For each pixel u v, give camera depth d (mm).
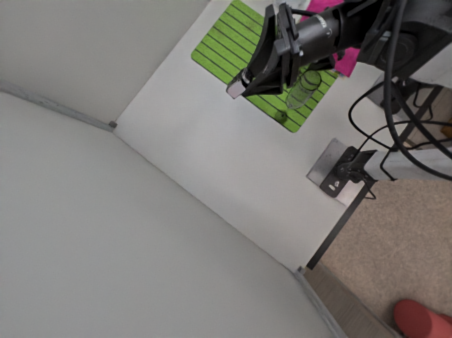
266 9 206
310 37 210
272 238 557
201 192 567
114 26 402
